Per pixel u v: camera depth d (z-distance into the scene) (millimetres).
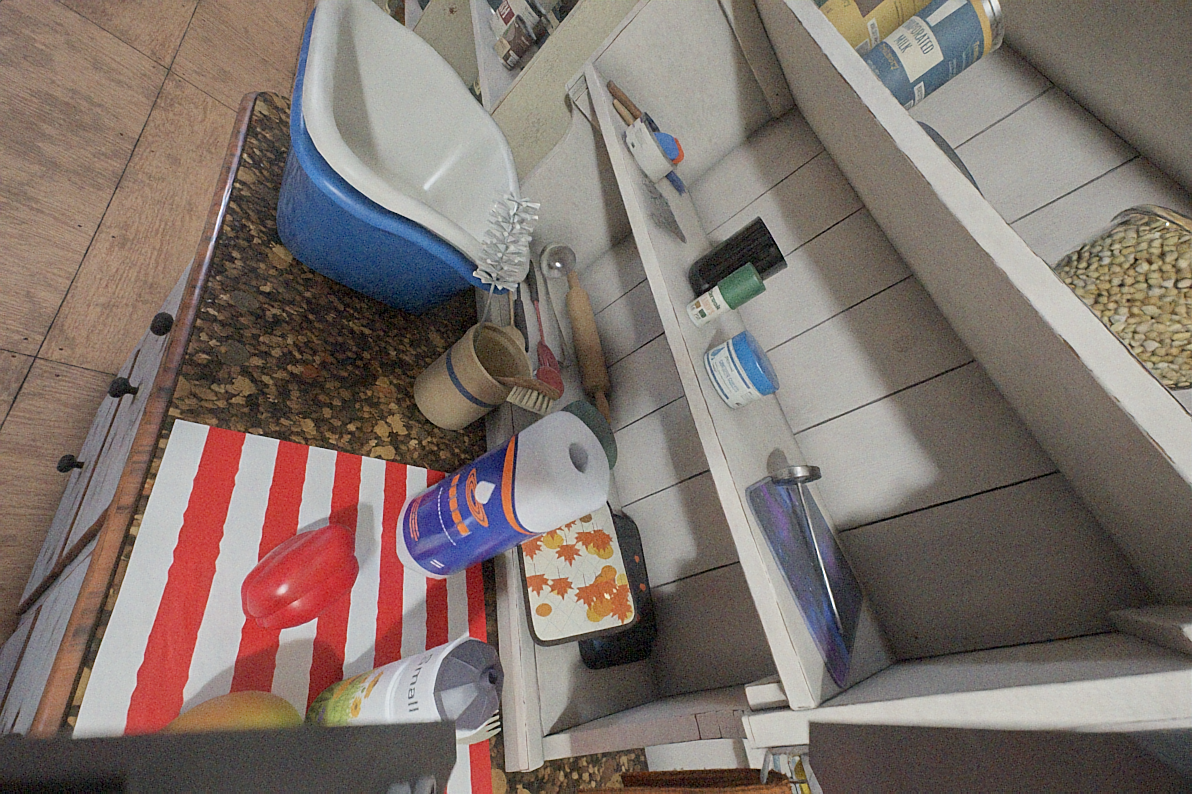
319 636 468
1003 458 561
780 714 351
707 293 542
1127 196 564
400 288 686
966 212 365
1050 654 399
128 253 1337
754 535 394
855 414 669
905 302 672
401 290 690
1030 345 373
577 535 673
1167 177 549
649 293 986
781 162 872
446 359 646
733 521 406
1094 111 602
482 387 627
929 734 73
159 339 832
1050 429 461
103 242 1306
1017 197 629
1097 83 573
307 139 510
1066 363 325
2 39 1350
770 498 467
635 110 807
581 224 1035
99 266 1274
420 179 866
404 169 848
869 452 645
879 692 354
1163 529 340
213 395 492
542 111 921
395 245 610
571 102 837
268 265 606
